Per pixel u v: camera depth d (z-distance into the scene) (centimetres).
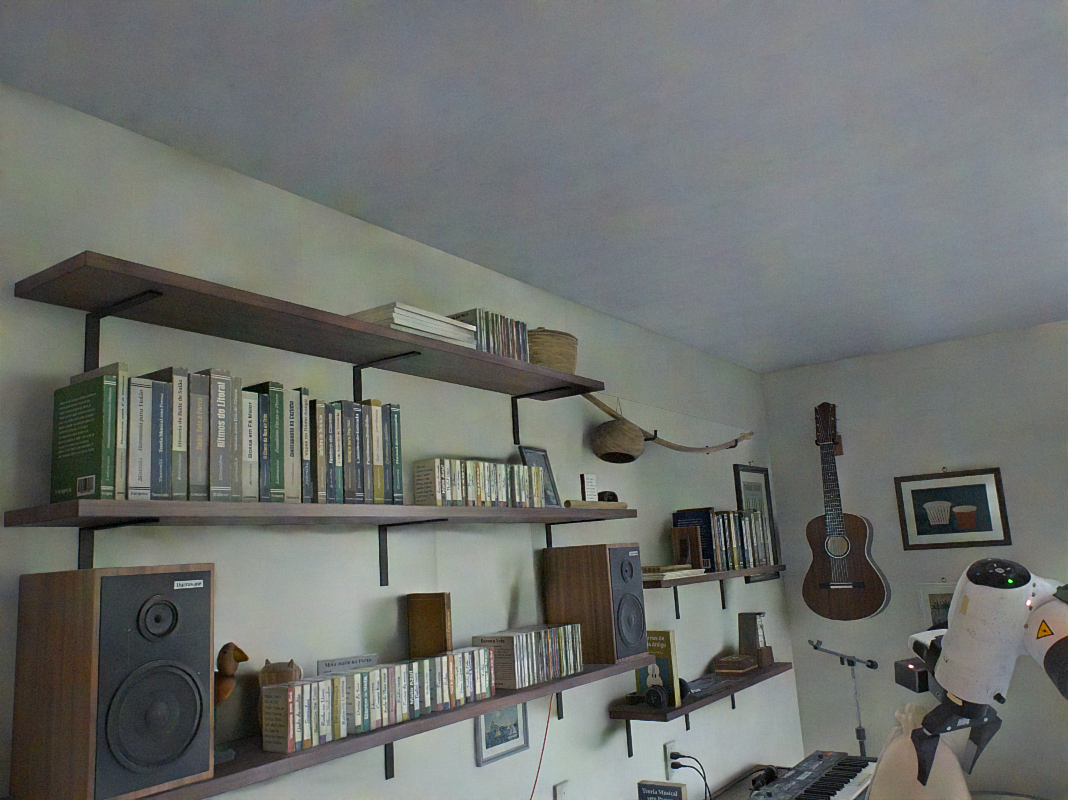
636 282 283.2
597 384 256.1
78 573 127.0
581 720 265.1
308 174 191.5
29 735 129.7
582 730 264.7
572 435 286.0
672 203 220.2
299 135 174.2
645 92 166.0
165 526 161.8
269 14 136.1
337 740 157.7
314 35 142.0
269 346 185.3
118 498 134.0
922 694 389.1
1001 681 111.3
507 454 254.4
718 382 398.6
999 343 386.8
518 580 249.5
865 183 215.5
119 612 126.5
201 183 180.2
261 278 189.3
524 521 241.7
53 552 144.7
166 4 132.3
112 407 135.6
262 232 191.4
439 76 156.2
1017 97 177.5
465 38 145.3
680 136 184.7
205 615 137.8
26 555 141.1
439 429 230.8
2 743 134.3
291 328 172.7
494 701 192.0
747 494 404.4
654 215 227.3
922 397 402.6
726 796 321.2
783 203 224.8
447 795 212.4
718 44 151.8
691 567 311.0
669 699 276.1
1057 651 104.8
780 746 393.0
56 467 140.5
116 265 135.8
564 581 250.8
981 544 380.3
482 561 237.3
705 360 389.8
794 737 408.9
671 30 146.8
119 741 123.3
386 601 205.3
